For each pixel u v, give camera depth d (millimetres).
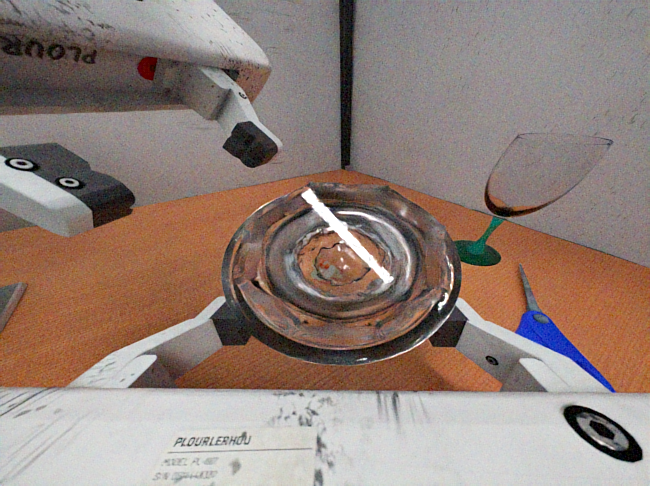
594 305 237
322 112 535
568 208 321
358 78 489
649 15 205
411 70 395
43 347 202
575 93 263
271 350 198
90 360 192
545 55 265
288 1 376
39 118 322
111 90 78
